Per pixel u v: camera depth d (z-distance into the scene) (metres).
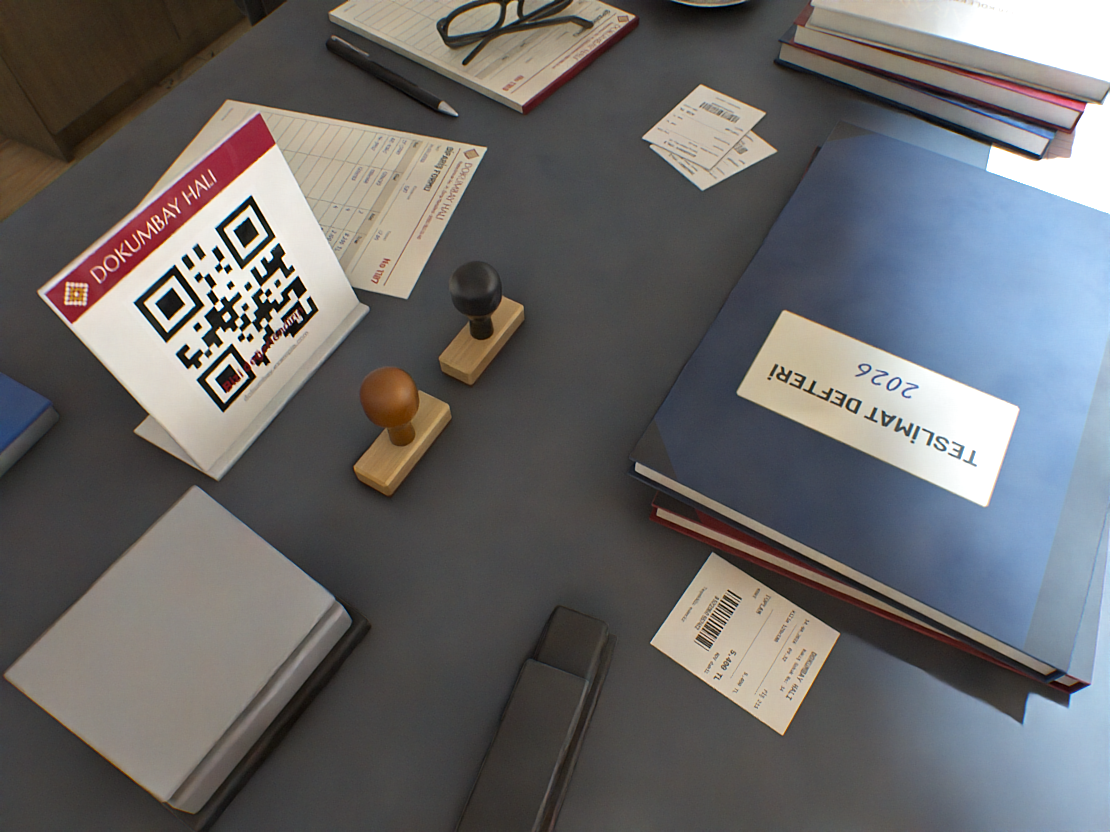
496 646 0.378
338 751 0.352
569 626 0.352
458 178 0.554
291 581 0.345
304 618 0.342
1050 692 0.364
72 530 0.411
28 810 0.339
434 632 0.381
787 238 0.472
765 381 0.416
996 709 0.360
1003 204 0.487
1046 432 0.398
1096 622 0.363
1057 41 0.545
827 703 0.362
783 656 0.373
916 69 0.575
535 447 0.437
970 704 0.361
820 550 0.365
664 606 0.388
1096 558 0.380
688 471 0.387
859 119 0.589
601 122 0.588
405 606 0.389
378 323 0.485
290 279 0.437
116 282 0.352
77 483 0.426
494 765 0.303
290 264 0.434
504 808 0.294
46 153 1.718
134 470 0.430
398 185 0.551
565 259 0.513
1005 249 0.466
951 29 0.553
